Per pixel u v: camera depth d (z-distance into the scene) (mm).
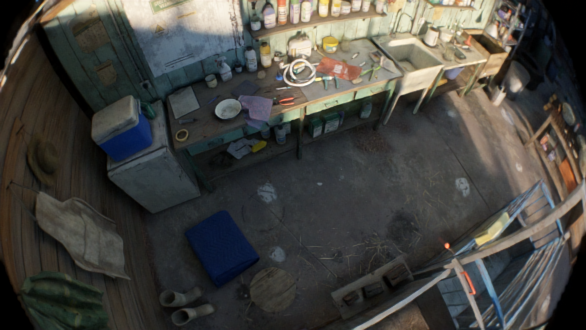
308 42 2005
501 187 2448
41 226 794
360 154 2689
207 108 1899
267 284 1665
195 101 1935
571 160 1755
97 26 1209
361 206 2408
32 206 817
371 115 2643
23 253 607
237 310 1954
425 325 1809
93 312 934
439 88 2864
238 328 1874
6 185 587
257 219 2361
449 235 2220
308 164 2637
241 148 2455
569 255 1737
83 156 1562
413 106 3037
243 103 1865
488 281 1090
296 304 1983
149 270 2033
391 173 2574
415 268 2088
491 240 1212
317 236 2277
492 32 2380
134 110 1522
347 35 2265
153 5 1113
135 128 1548
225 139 1895
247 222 2347
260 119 1826
